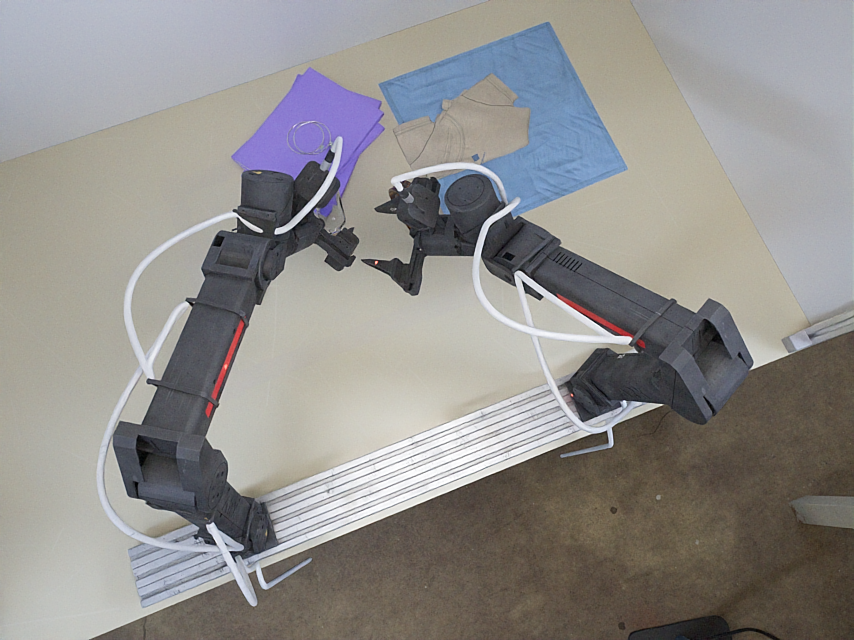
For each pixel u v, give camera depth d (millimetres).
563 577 1739
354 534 1768
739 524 1772
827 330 1074
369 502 1045
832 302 1074
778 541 1761
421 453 1064
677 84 1264
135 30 1062
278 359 1134
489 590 1732
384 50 1290
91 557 1054
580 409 1074
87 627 1028
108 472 1087
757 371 1877
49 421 1109
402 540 1764
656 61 1281
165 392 658
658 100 1260
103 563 1052
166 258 1182
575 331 1145
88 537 1062
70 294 1166
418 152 1229
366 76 1276
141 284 1170
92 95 1158
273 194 786
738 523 1773
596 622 1712
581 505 1785
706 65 1161
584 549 1757
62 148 1238
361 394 1118
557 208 1204
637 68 1278
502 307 1157
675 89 1266
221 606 1725
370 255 1182
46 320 1154
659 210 1202
